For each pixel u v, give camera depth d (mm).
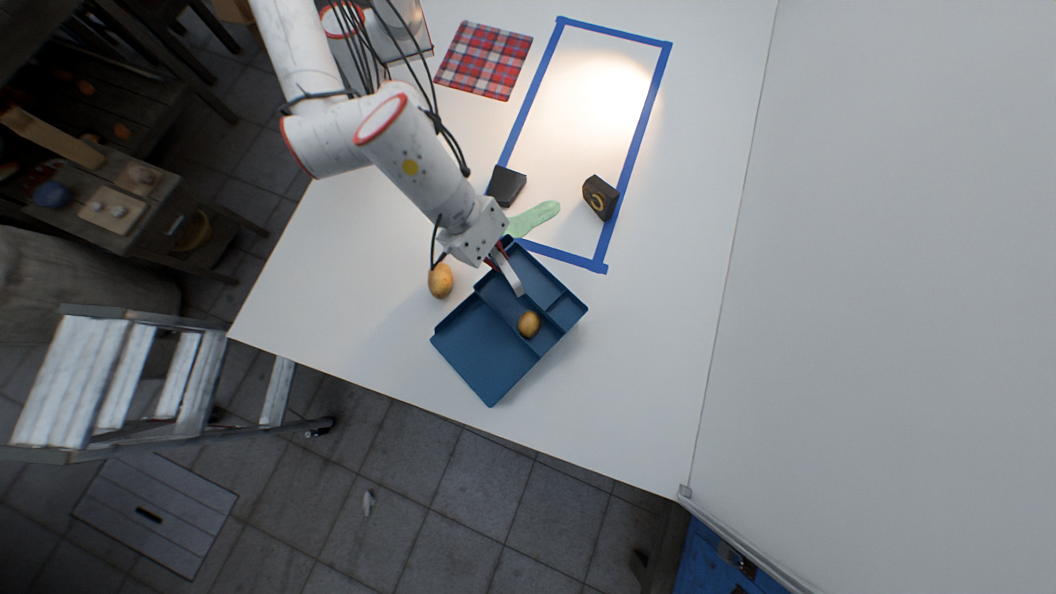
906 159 440
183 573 1360
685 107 908
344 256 812
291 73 362
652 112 906
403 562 1358
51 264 1166
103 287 1297
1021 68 348
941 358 335
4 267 1049
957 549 283
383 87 401
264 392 1535
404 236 823
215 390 1033
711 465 625
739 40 965
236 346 1591
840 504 384
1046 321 275
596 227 822
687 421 706
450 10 1009
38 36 1171
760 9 993
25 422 793
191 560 1371
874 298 422
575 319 675
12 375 1571
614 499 1405
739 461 559
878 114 507
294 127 369
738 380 627
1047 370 266
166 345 1439
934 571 292
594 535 1373
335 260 809
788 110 755
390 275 798
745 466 543
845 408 414
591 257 802
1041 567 240
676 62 948
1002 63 366
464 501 1411
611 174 859
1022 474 262
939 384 330
